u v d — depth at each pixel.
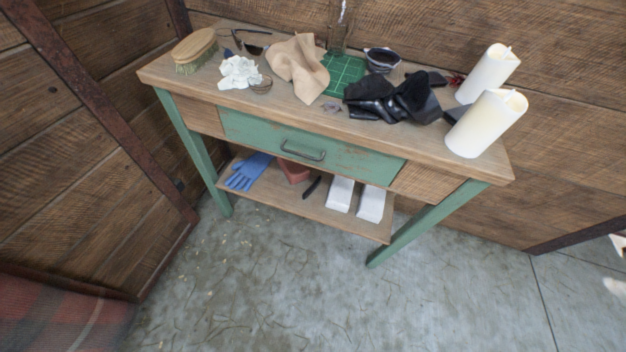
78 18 0.532
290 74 0.560
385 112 0.479
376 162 0.535
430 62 0.671
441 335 0.973
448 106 0.559
